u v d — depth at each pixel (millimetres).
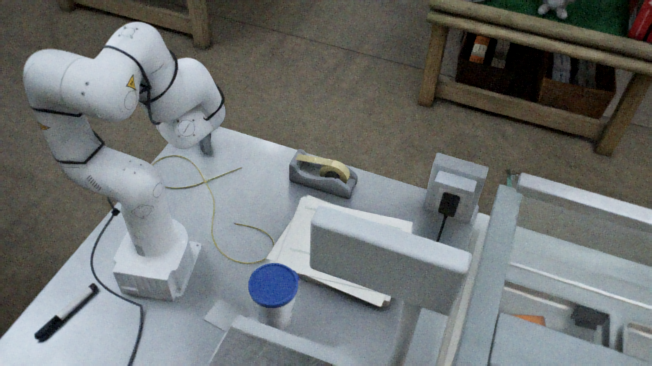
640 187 2639
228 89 2970
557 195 894
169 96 938
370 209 1293
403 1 3656
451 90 2892
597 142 2835
